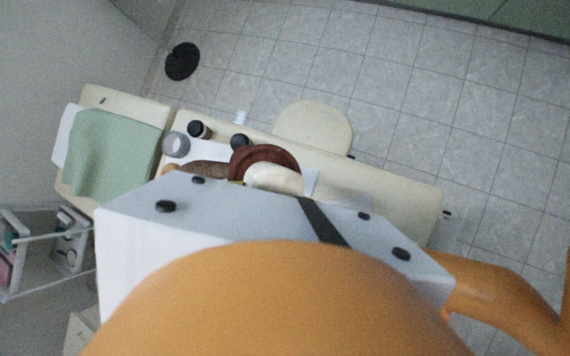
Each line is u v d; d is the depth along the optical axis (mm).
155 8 1538
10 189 1067
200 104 1619
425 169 1179
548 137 1002
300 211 83
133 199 59
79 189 843
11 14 847
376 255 61
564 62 994
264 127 1464
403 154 1218
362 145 1287
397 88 1251
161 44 1445
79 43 1166
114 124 905
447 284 55
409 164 1205
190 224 54
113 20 1296
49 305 1415
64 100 1202
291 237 61
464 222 1099
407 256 60
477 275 237
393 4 1263
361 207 622
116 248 51
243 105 1519
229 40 1598
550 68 1015
